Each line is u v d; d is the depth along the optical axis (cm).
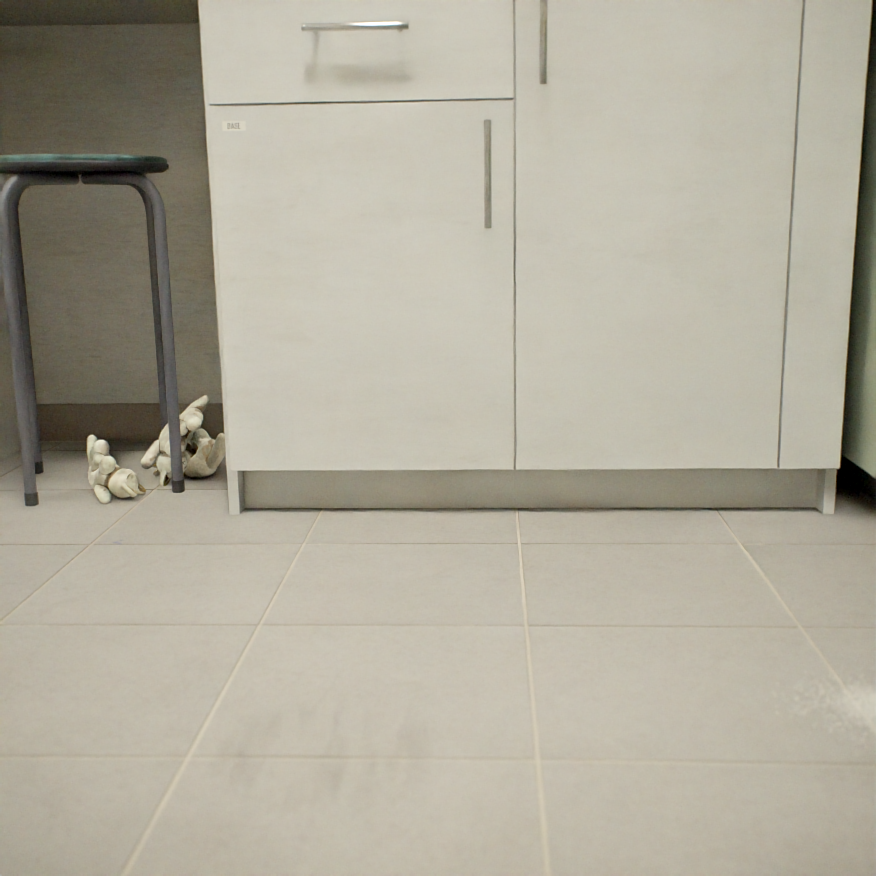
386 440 181.2
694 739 107.5
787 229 171.1
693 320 174.7
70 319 242.5
